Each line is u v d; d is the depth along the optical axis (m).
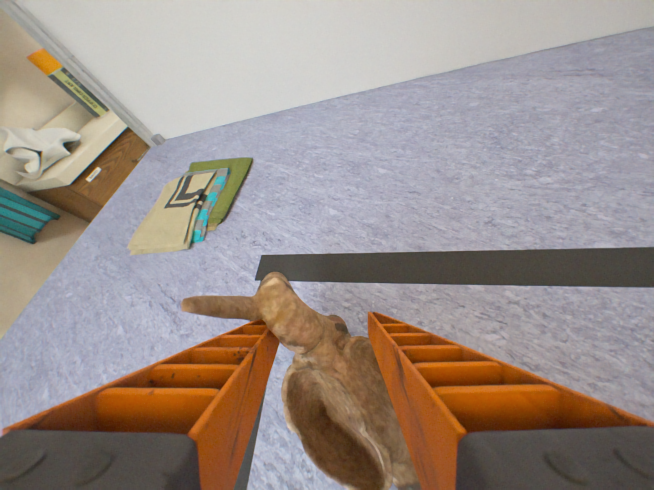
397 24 0.282
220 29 0.303
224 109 0.410
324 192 0.256
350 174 0.261
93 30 0.315
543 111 0.232
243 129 0.405
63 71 0.652
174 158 0.421
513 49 0.292
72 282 0.299
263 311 0.083
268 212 0.264
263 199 0.280
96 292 0.273
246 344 0.081
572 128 0.210
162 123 0.449
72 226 0.756
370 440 0.086
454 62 0.312
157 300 0.238
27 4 0.293
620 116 0.202
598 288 0.139
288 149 0.327
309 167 0.289
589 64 0.251
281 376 0.164
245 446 0.059
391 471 0.080
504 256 0.165
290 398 0.099
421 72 0.327
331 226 0.227
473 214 0.191
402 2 0.263
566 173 0.187
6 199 0.546
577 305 0.138
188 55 0.335
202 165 0.348
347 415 0.097
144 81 0.376
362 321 0.169
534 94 0.249
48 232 0.699
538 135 0.217
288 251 0.224
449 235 0.187
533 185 0.190
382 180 0.241
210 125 0.444
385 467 0.081
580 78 0.243
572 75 0.249
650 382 0.112
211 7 0.283
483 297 0.155
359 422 0.089
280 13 0.283
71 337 0.244
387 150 0.265
